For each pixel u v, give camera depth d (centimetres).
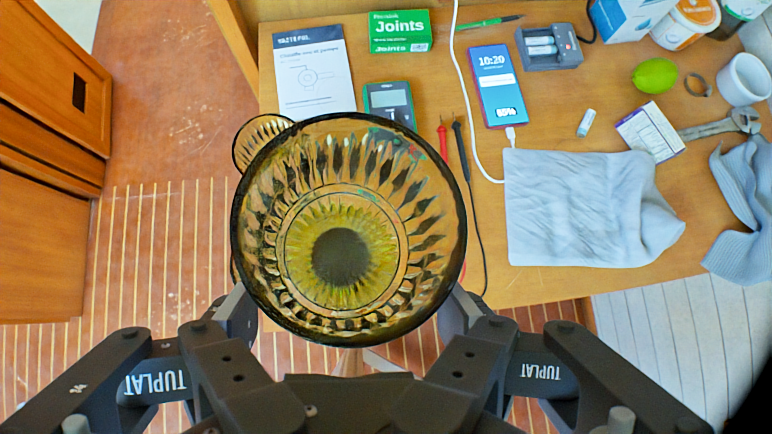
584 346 9.8
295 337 134.8
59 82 131.6
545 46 64.8
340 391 8.6
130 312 137.8
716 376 76.1
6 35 107.4
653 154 57.1
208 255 144.5
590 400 8.5
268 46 68.7
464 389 7.6
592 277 54.9
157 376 10.5
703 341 81.5
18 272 109.8
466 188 59.7
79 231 142.3
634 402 7.4
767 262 49.8
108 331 135.5
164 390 10.6
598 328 126.6
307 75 65.8
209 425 7.4
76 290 136.1
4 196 108.0
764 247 50.3
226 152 157.9
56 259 127.8
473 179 60.1
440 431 6.1
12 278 107.0
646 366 102.1
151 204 151.2
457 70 66.4
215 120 162.6
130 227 148.3
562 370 10.4
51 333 135.0
